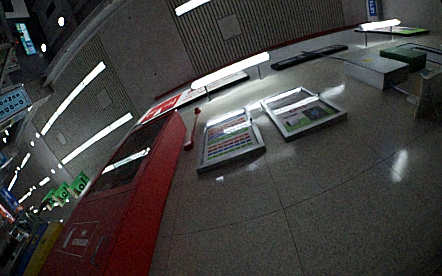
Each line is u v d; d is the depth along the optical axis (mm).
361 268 295
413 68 752
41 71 5662
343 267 331
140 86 4372
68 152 5698
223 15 3509
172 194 981
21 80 4341
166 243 692
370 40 1917
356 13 3070
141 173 793
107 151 5671
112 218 575
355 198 477
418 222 252
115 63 3939
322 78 1419
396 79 767
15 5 370
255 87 1956
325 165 672
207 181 953
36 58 5255
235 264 508
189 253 611
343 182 557
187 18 3521
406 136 494
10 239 543
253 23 3632
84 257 428
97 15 3163
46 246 539
